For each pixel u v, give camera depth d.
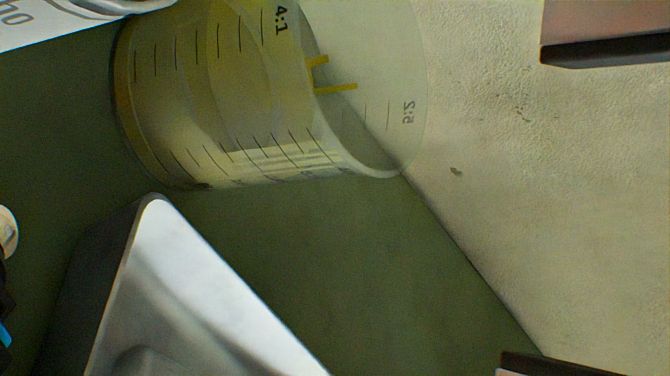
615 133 0.793
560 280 0.896
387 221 0.811
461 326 0.858
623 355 0.941
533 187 0.838
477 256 0.894
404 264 0.818
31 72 0.606
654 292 0.888
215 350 0.663
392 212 0.817
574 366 0.173
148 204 0.601
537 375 0.177
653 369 0.947
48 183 0.604
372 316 0.784
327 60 0.685
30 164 0.597
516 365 0.182
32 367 0.580
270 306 0.712
